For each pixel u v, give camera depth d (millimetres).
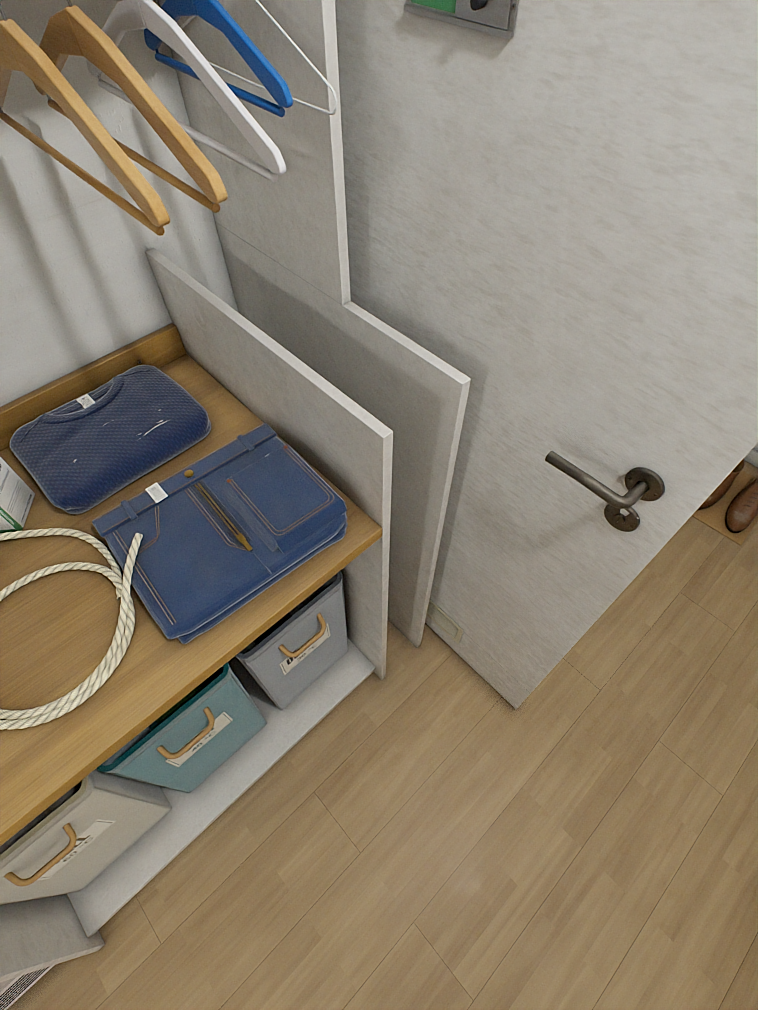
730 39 388
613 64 450
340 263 779
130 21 530
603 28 440
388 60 608
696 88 418
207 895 1288
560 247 583
